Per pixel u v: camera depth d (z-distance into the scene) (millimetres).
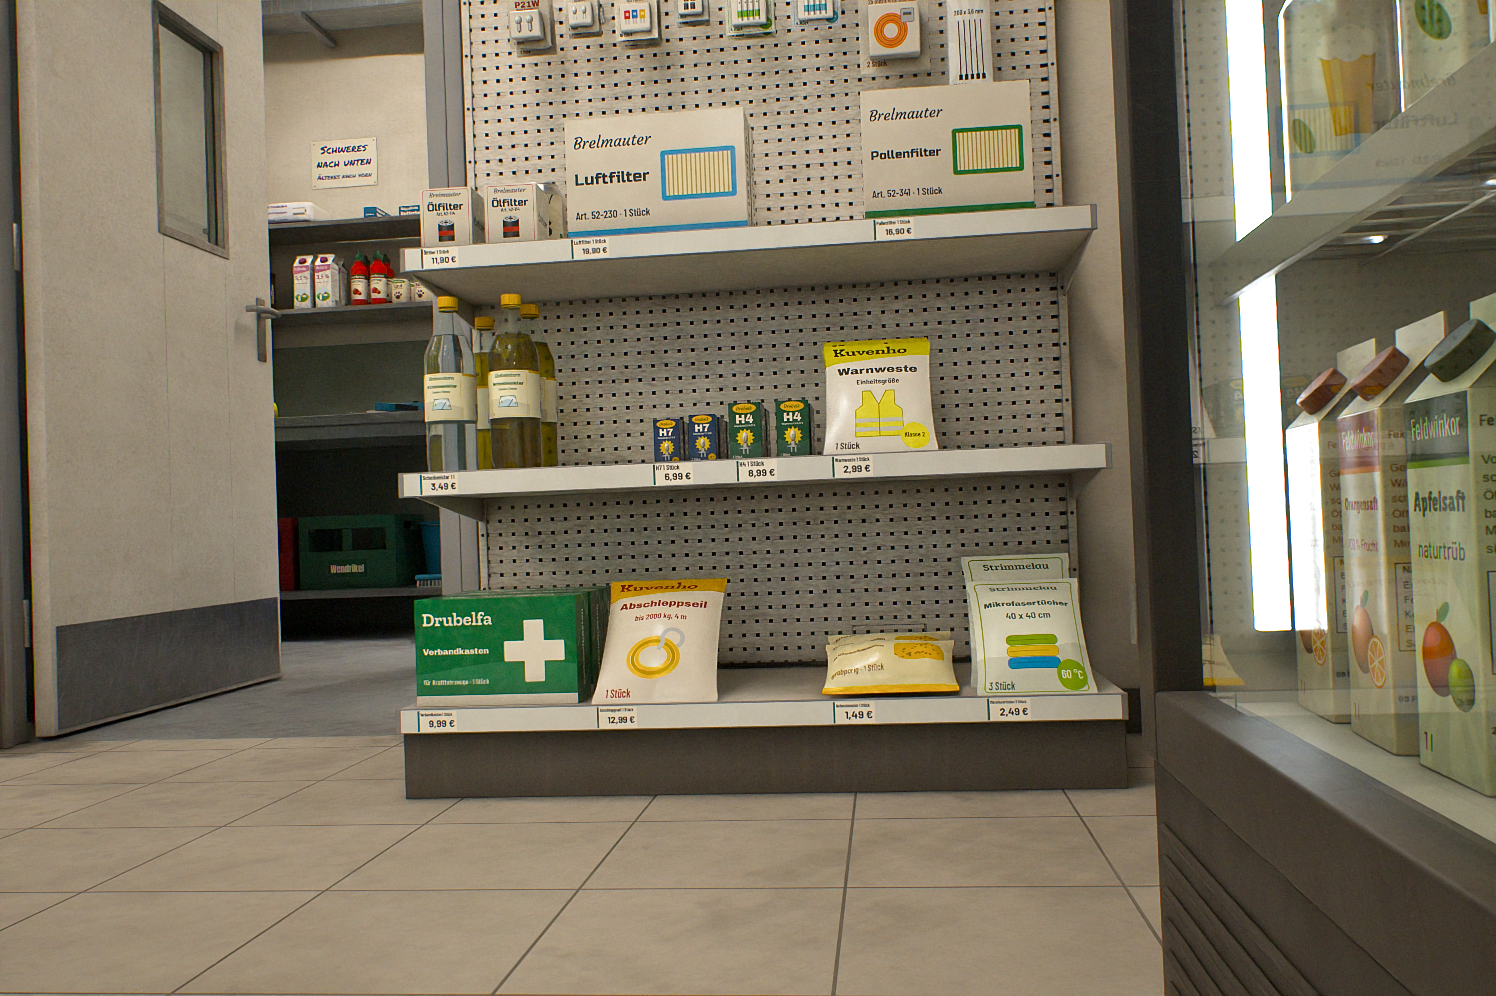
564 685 1824
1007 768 1750
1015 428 2134
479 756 1834
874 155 1861
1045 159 2135
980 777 1754
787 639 2171
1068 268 2056
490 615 1838
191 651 3038
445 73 2309
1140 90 832
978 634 1806
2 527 2463
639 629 1851
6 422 2503
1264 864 617
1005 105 1844
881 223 1825
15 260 2544
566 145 1917
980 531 2138
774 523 2178
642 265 1949
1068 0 2194
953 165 1849
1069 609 1810
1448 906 393
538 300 2213
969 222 1811
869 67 2083
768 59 2192
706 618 1862
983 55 2033
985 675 1750
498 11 2247
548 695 1827
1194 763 721
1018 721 1720
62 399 2599
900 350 1915
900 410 1828
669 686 1791
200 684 3071
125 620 2781
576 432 2219
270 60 5320
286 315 5004
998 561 1922
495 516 2233
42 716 2533
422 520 5018
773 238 1842
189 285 3096
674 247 1859
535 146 2236
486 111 2247
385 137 5257
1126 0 834
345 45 5283
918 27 2019
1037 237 1857
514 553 2228
